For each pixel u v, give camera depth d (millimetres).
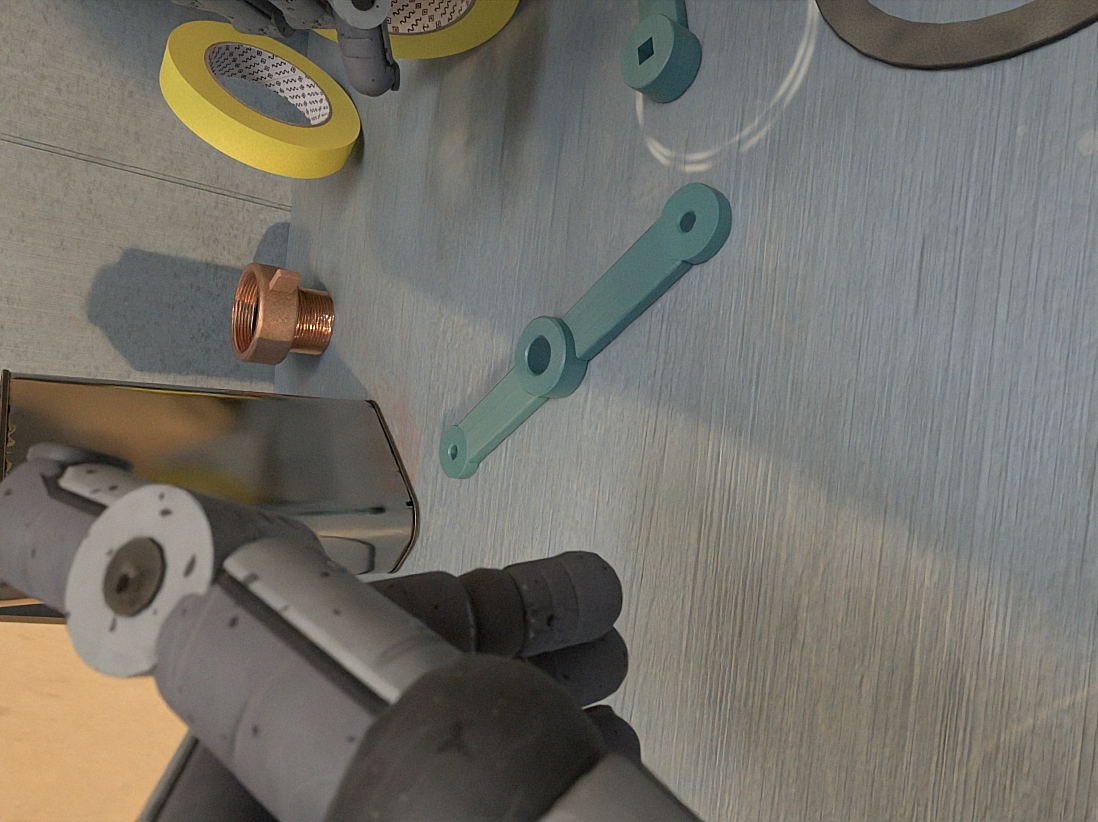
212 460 339
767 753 213
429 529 377
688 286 250
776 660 213
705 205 237
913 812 180
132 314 526
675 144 260
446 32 359
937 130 188
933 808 177
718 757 227
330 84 495
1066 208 164
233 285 570
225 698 59
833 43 213
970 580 174
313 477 364
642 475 261
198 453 338
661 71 246
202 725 61
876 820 187
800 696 206
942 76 188
